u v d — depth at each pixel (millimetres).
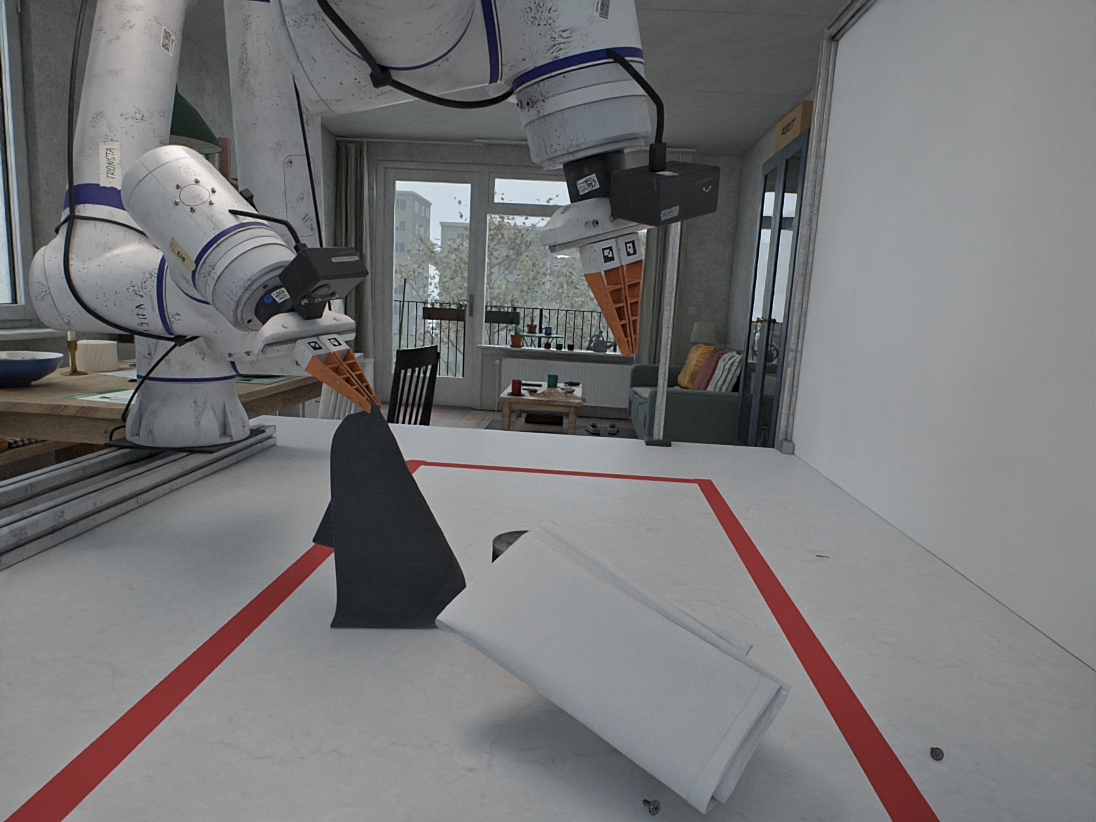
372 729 501
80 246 744
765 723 452
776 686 441
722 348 5233
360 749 478
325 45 436
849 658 645
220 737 482
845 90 1395
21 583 701
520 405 4595
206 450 1122
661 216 457
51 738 468
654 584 795
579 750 491
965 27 945
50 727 480
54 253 740
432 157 6232
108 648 588
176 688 536
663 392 1588
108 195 765
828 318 1417
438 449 1432
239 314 659
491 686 567
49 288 730
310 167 1017
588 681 454
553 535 574
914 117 1084
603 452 1493
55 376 2233
